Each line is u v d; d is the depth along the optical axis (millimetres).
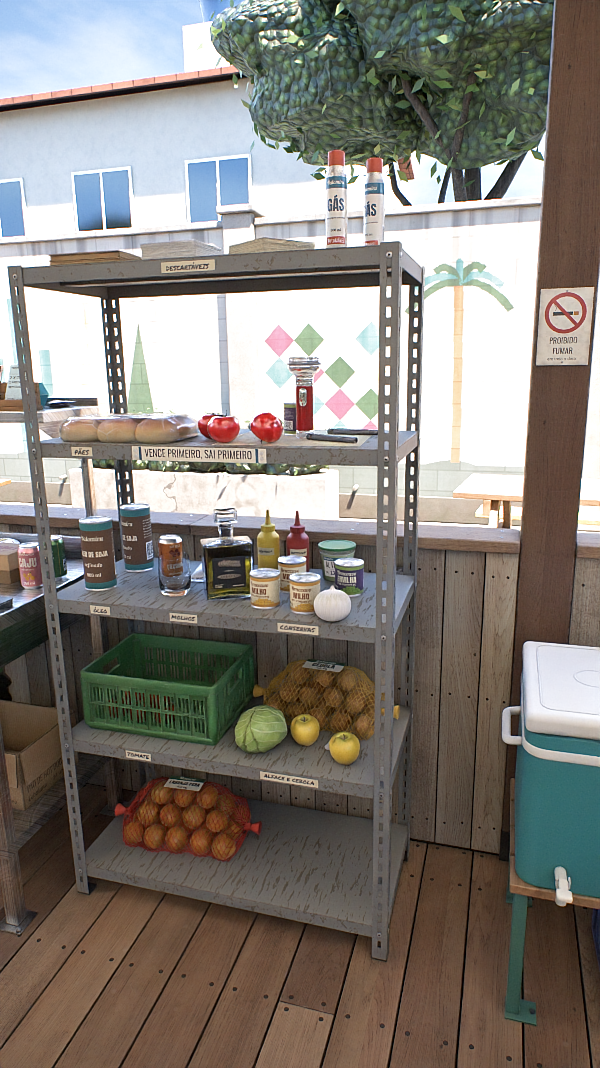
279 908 1822
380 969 1743
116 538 2244
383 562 1509
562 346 1725
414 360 1792
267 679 2211
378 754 1626
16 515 2310
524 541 1869
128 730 1892
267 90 7437
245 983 1710
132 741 1865
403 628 1978
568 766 1428
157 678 2176
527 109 6361
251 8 7088
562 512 1824
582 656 1693
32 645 1958
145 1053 1540
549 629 1907
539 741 1436
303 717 1832
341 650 2112
